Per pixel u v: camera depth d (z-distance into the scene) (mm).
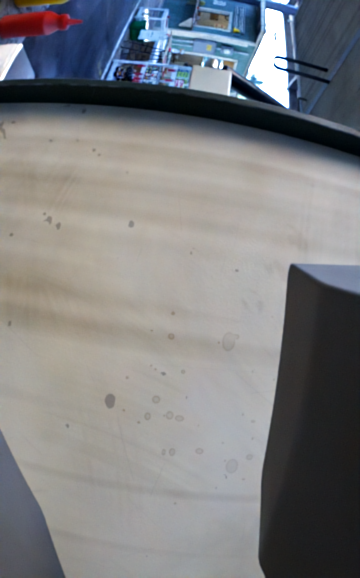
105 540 227
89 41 3324
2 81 287
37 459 240
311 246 296
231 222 296
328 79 1362
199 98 294
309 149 321
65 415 251
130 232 288
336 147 321
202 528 235
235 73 324
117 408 255
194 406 259
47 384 255
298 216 302
